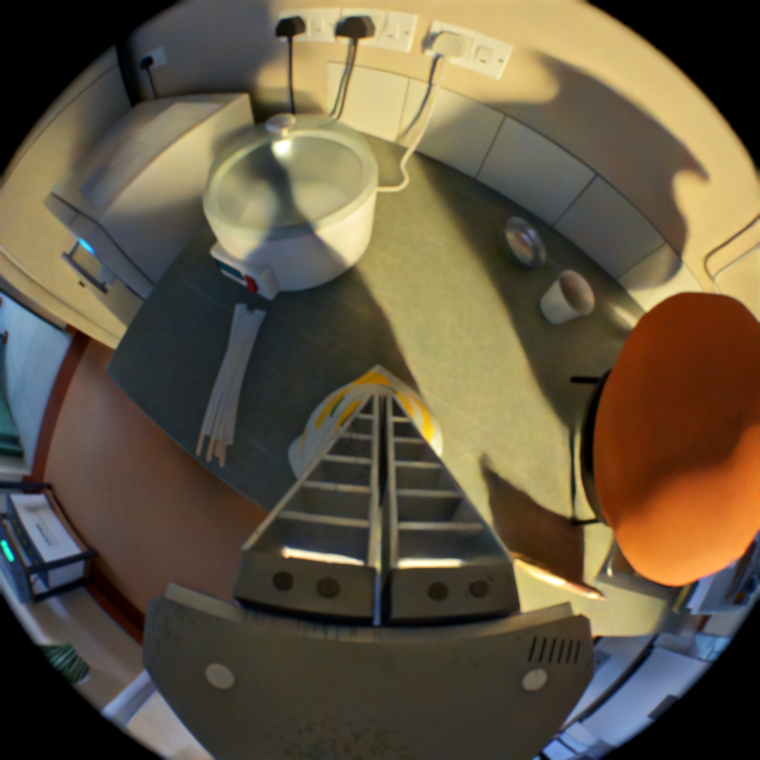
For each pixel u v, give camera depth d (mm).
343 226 265
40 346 1047
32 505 658
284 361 341
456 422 347
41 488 812
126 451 1050
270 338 344
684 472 123
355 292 365
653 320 184
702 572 100
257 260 275
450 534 72
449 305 375
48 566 466
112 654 496
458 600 54
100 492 984
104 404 1072
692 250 252
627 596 317
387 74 292
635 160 219
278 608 51
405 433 112
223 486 1086
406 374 352
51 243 403
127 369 316
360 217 276
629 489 170
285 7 153
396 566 60
